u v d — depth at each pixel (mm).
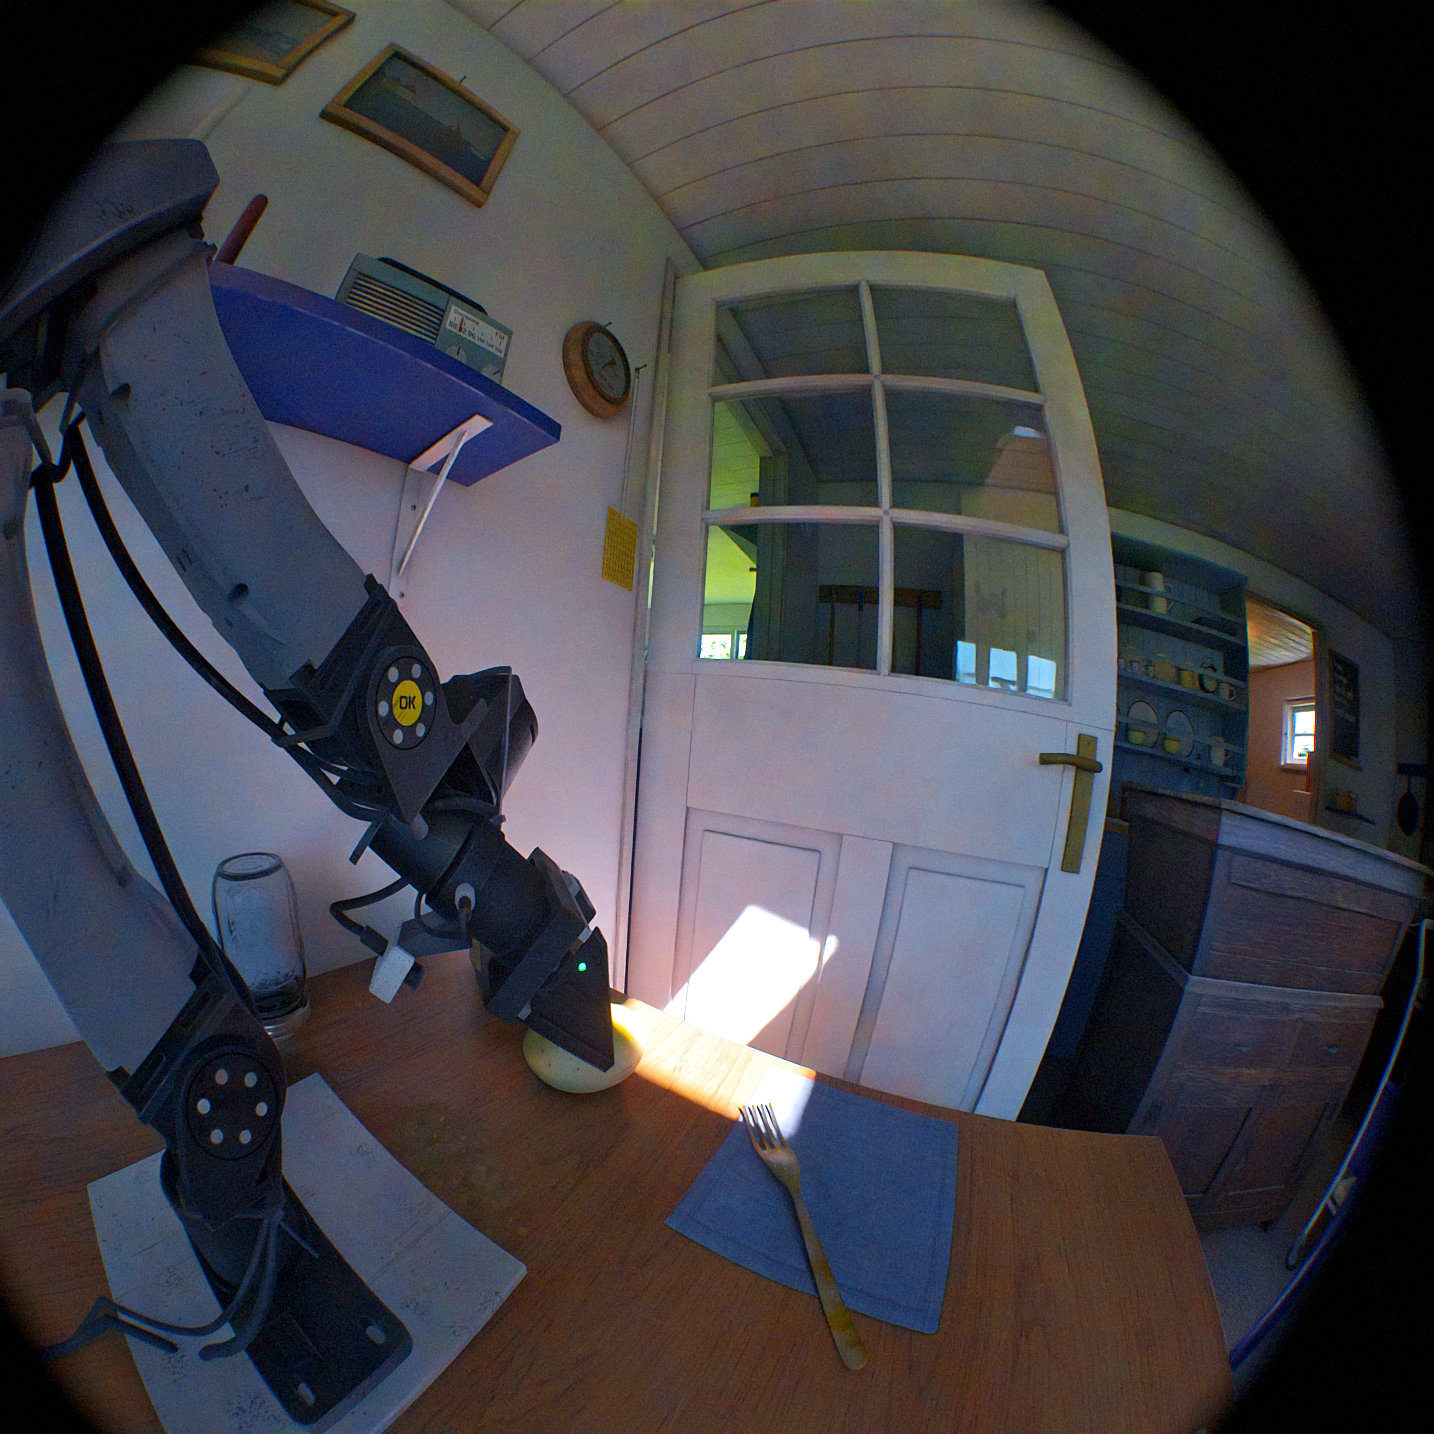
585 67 234
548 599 630
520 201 371
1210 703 892
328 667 145
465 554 495
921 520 608
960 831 629
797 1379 107
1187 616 978
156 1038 73
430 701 194
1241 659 724
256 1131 101
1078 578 484
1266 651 1042
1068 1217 140
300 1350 65
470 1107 269
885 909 707
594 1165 241
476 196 305
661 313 720
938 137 243
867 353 602
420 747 191
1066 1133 207
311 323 163
